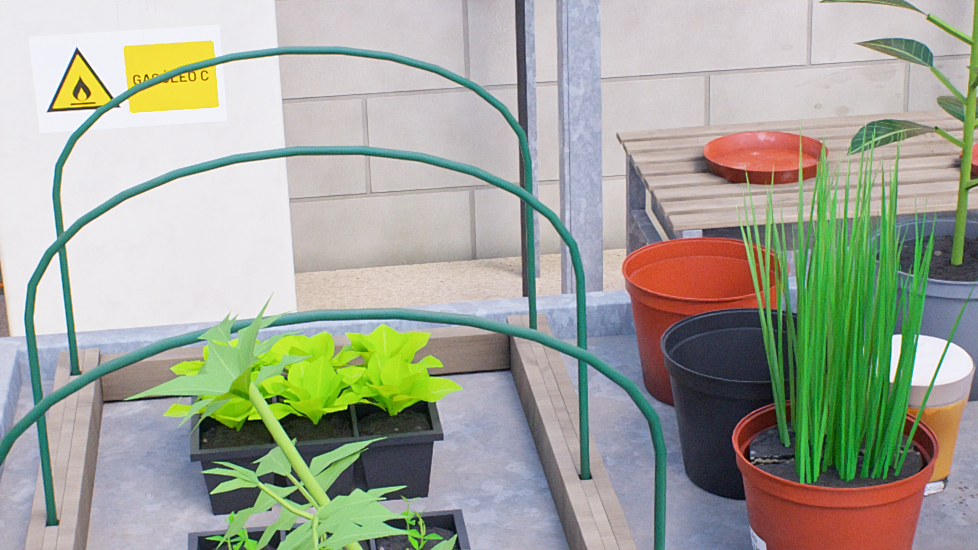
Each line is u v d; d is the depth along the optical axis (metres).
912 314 1.286
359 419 1.573
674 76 3.887
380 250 3.943
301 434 1.531
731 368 1.605
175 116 3.256
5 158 3.246
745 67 3.898
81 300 3.352
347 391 1.538
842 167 3.204
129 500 1.561
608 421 1.663
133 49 3.207
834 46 3.905
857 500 1.320
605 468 1.586
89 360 1.700
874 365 1.303
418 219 3.929
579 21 3.064
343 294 3.829
